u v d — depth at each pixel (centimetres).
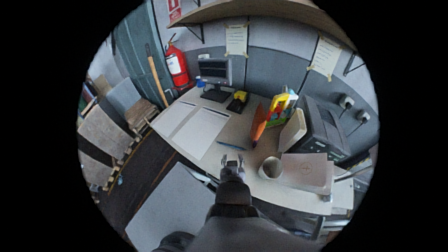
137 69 108.0
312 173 17.0
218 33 38.9
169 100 132.1
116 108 120.9
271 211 72.4
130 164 104.4
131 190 75.8
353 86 15.9
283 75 43.4
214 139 40.0
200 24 35.1
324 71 25.6
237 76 60.7
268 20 22.4
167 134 42.4
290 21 17.5
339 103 28.6
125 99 139.4
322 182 12.9
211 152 36.2
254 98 59.3
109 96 91.6
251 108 52.5
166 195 26.0
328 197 15.8
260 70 49.0
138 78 134.3
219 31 37.5
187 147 37.7
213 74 48.7
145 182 90.3
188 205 24.7
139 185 85.0
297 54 29.4
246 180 28.9
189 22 27.5
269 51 36.8
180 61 58.6
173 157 120.3
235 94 49.6
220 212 6.9
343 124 33.1
